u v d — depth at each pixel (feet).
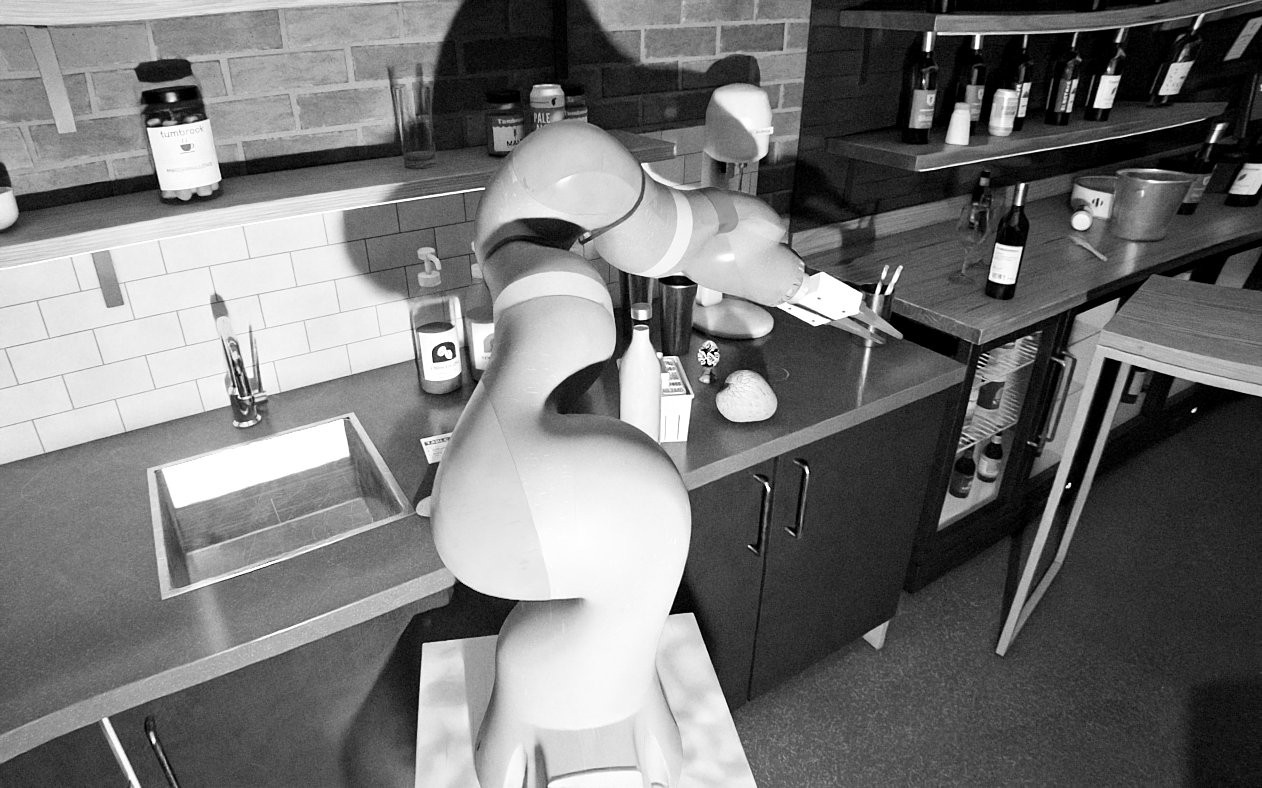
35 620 3.221
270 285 4.822
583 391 2.621
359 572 3.494
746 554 4.875
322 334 5.122
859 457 5.116
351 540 3.702
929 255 7.161
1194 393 9.186
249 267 4.714
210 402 4.912
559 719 2.359
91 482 4.196
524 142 2.902
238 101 4.364
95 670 2.967
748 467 4.536
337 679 3.549
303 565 3.547
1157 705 5.976
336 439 4.808
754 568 4.985
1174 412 9.080
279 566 3.544
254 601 3.336
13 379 4.244
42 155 3.944
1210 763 5.629
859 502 5.343
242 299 4.767
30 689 2.890
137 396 4.658
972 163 8.105
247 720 3.373
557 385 2.388
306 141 4.645
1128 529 7.883
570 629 2.358
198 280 4.588
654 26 5.566
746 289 3.890
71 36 3.809
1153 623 6.710
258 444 4.555
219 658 3.073
